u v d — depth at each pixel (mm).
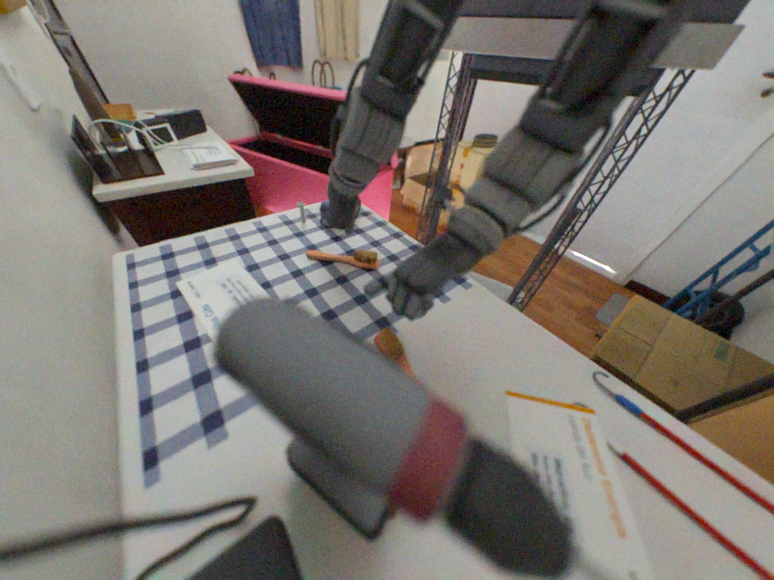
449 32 247
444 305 467
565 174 235
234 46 2102
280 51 2249
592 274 1784
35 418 236
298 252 557
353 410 111
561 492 268
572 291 1638
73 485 241
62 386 282
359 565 227
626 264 1645
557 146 231
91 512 246
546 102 222
